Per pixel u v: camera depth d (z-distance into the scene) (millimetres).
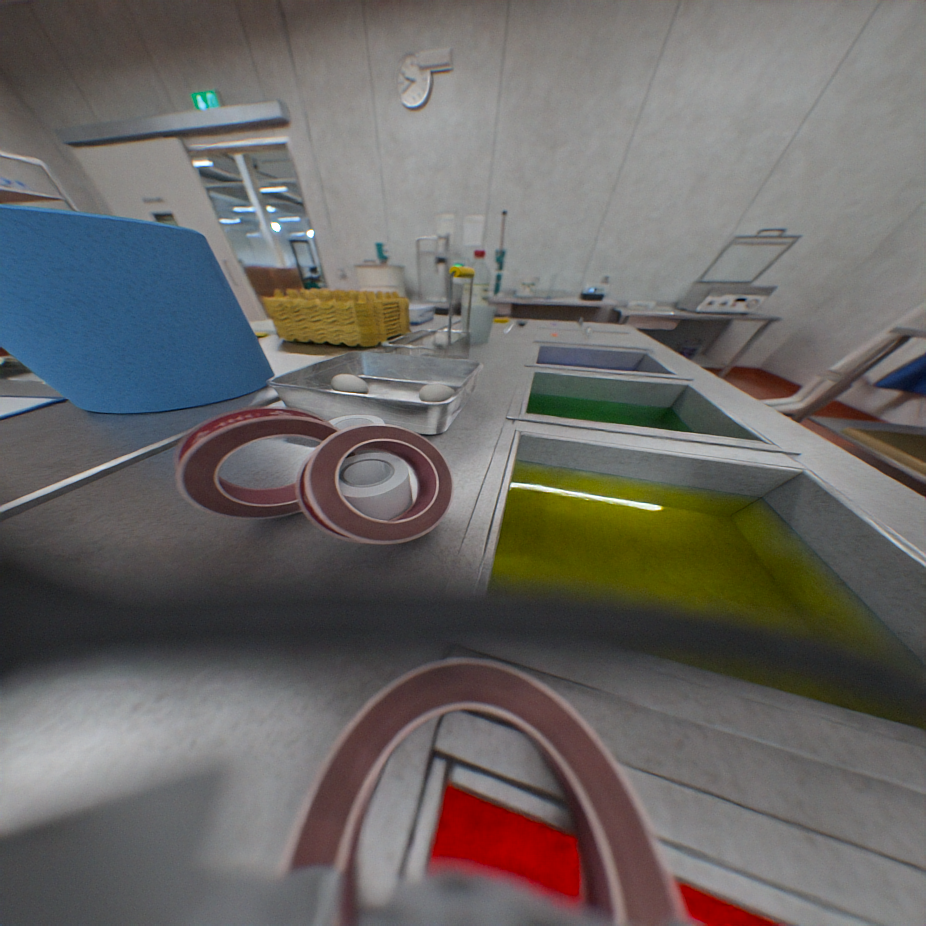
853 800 99
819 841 90
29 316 263
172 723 112
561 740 94
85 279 259
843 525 228
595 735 112
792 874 84
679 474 309
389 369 474
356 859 85
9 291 248
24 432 311
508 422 357
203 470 153
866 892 82
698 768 105
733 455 292
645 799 96
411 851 87
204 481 158
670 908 69
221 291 358
